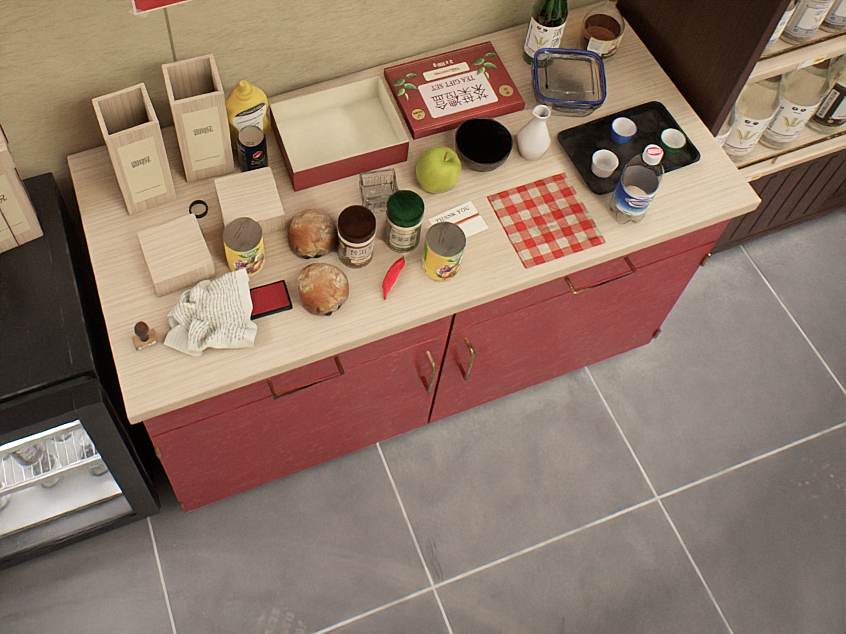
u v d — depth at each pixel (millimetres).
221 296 1847
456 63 2174
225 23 1936
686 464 2469
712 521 2383
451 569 2334
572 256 1896
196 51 1971
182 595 2317
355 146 2070
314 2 1977
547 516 2402
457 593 2301
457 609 2281
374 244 1925
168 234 1885
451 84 2138
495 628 2254
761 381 2595
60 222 1955
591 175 2006
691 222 1934
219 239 1943
